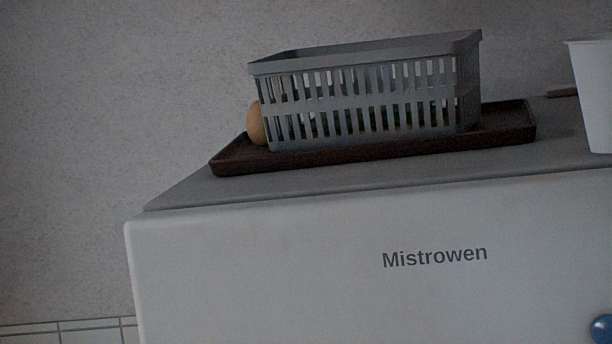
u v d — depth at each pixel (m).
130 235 1.334
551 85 1.916
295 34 1.971
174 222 1.324
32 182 2.086
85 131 2.056
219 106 2.010
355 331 1.308
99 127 2.051
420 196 1.276
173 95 2.021
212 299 1.329
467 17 1.922
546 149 1.413
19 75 2.060
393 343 1.303
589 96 1.333
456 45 1.485
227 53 1.995
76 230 2.086
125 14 2.013
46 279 2.109
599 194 1.243
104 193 2.067
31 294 2.117
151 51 2.015
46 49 2.045
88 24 2.026
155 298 1.340
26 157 2.080
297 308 1.315
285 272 1.311
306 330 1.317
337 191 1.352
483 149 1.469
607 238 1.248
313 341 1.317
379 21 1.946
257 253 1.313
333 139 1.547
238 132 2.012
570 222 1.252
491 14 1.915
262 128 1.651
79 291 2.102
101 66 2.034
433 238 1.278
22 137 2.076
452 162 1.409
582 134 1.483
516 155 1.400
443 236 1.276
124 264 2.080
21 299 2.122
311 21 1.964
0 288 2.125
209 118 2.016
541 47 1.910
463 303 1.284
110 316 2.099
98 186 2.067
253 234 1.310
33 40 2.046
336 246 1.297
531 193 1.254
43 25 2.040
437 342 1.295
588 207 1.247
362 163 1.482
